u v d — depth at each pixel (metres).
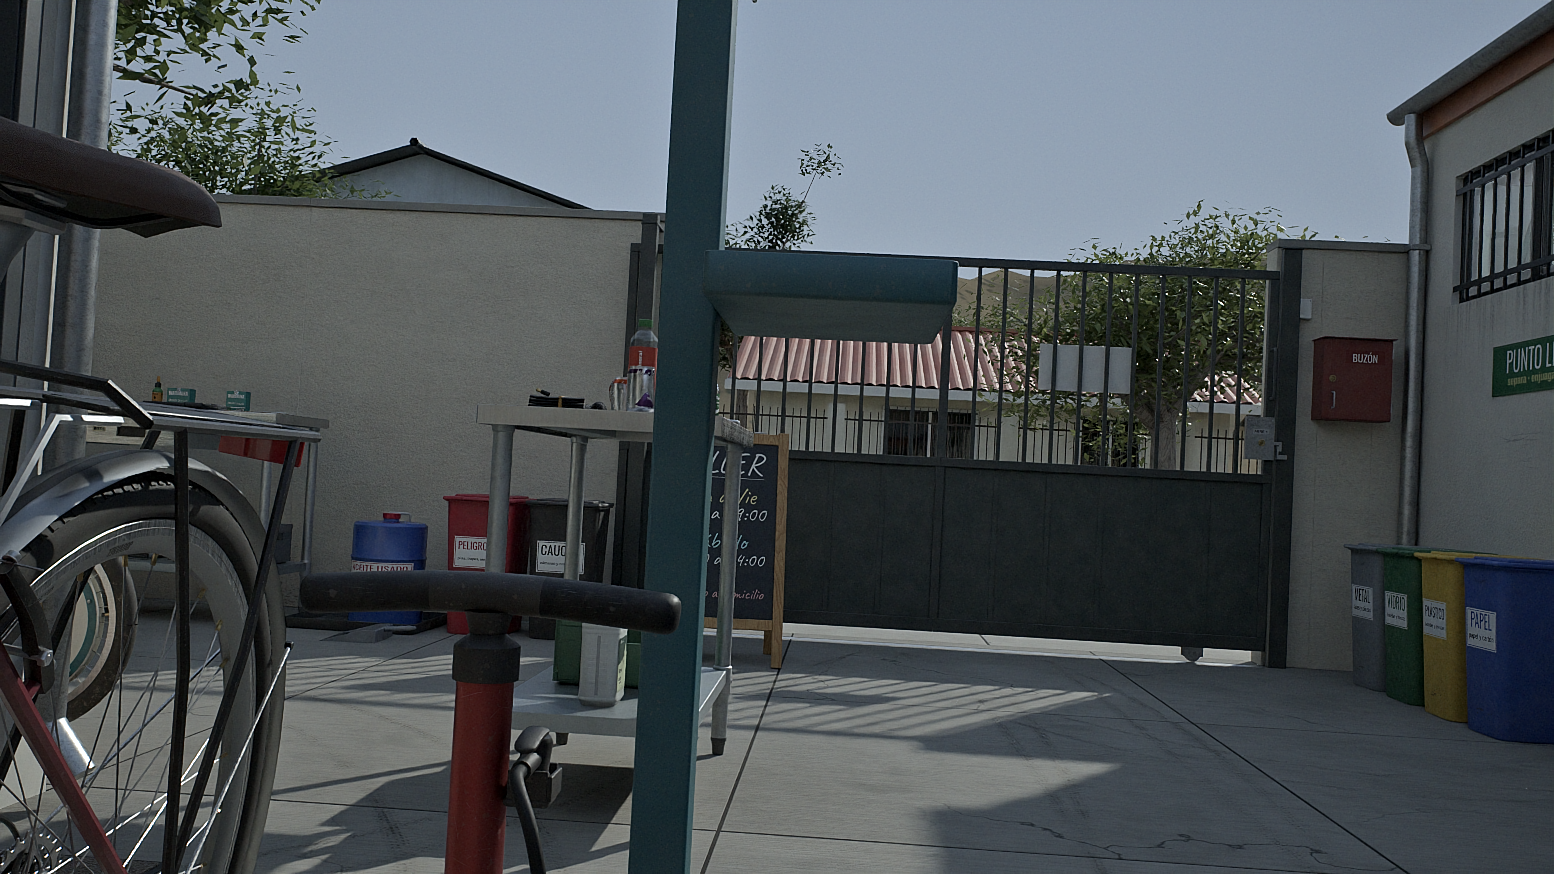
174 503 1.070
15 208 0.795
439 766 3.144
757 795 3.025
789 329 1.259
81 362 2.638
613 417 2.680
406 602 0.858
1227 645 5.947
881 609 6.060
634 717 2.708
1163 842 2.803
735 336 6.141
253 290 6.349
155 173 0.848
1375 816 3.147
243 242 6.362
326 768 3.063
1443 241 5.836
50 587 0.925
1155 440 6.012
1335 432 6.029
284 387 6.322
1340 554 6.007
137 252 6.390
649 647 1.160
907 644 6.050
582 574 5.552
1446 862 2.764
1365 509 6.008
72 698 3.251
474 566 5.578
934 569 6.036
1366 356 5.901
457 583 0.856
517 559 5.699
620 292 6.246
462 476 6.255
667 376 1.168
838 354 6.110
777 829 2.740
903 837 2.731
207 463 6.329
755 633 6.196
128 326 6.378
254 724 1.259
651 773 1.156
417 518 6.260
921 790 3.164
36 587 0.906
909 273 1.034
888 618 6.039
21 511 0.882
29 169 0.776
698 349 1.168
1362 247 6.040
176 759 1.019
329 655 4.801
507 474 2.722
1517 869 2.739
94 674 3.250
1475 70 5.379
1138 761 3.655
